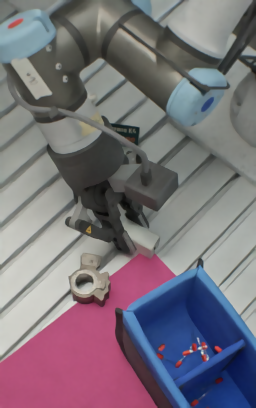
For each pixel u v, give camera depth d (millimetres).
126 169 662
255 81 769
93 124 583
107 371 719
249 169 810
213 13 533
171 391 580
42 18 564
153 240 749
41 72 579
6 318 745
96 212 726
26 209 803
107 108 865
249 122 798
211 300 634
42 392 710
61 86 594
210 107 592
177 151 851
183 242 783
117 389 711
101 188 691
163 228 791
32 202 821
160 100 579
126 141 587
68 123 618
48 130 628
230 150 821
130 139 828
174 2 944
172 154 849
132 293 757
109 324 741
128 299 754
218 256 775
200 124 838
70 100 606
